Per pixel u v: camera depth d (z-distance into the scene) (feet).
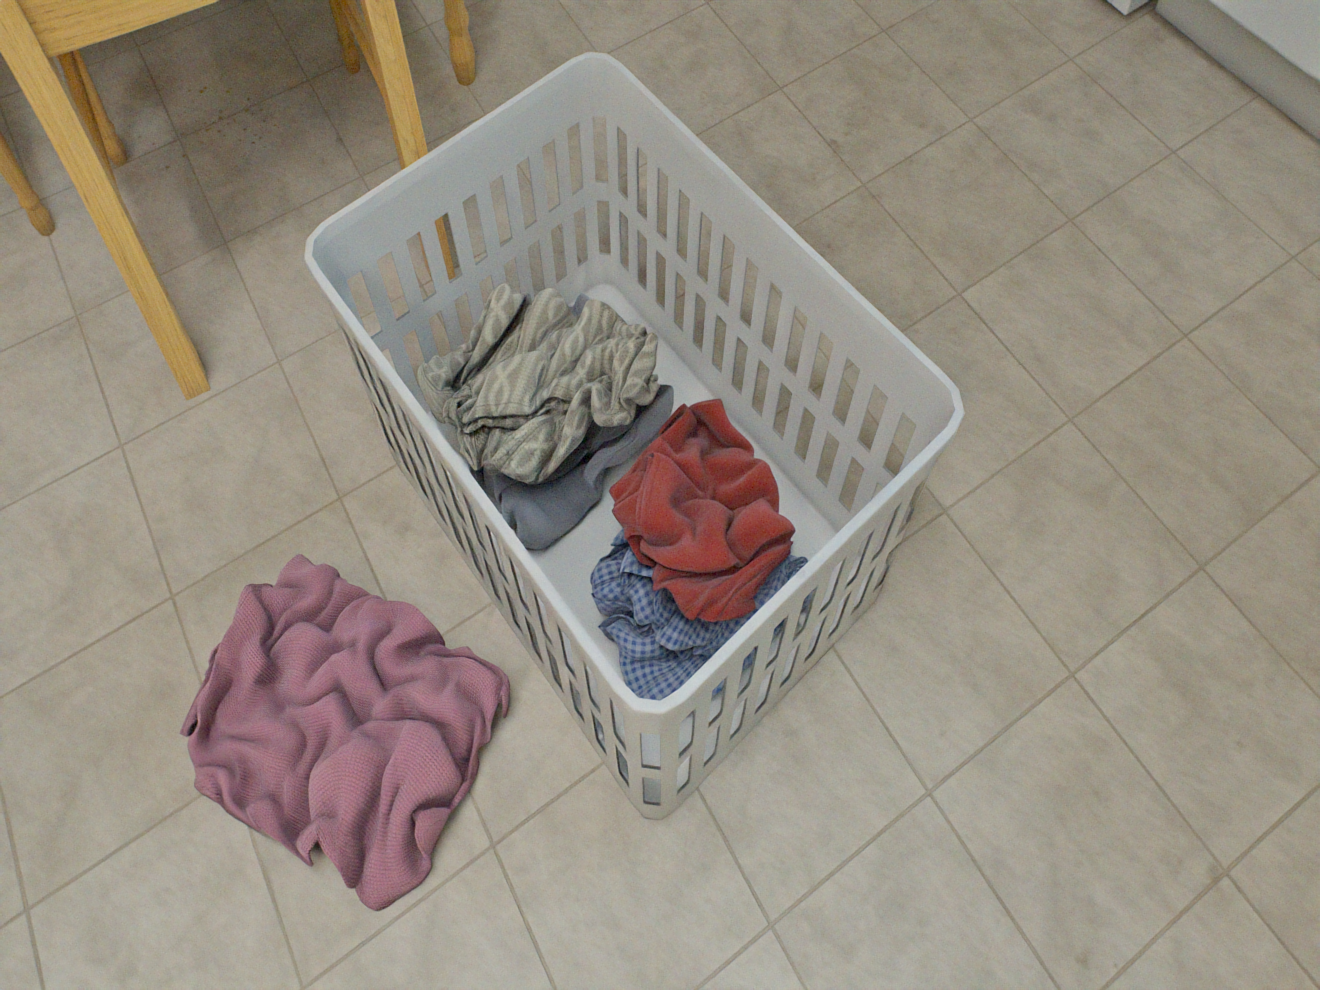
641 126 3.563
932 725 3.367
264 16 5.094
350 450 3.888
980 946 3.051
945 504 3.763
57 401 4.000
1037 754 3.322
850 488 3.798
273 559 3.670
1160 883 3.135
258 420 3.955
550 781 3.284
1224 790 3.267
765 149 4.645
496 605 3.534
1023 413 3.951
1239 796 3.258
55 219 4.452
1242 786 3.273
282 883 3.144
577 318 3.678
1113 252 4.333
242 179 4.566
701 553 3.166
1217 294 4.221
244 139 4.686
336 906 3.111
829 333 3.211
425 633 3.305
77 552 3.688
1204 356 4.073
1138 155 4.601
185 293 4.256
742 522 3.199
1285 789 3.269
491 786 3.278
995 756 3.319
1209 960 3.035
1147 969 3.022
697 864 3.160
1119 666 3.463
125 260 3.531
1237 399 3.974
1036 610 3.561
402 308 4.217
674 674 3.373
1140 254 4.326
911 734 3.353
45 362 4.090
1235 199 4.468
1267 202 4.456
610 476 3.817
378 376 3.227
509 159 3.562
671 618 3.331
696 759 3.015
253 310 4.213
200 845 3.200
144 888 3.141
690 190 3.490
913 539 3.694
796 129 4.703
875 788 3.270
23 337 4.149
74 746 3.352
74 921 3.100
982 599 3.581
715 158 3.322
